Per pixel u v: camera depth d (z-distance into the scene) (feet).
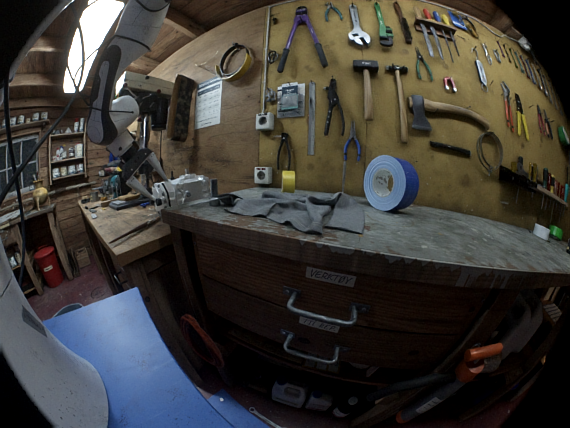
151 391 0.280
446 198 1.531
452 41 0.722
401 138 1.596
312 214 0.943
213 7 1.716
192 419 0.236
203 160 2.962
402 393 0.799
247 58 1.951
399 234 0.811
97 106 0.661
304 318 0.922
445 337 0.557
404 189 1.094
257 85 2.172
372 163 1.391
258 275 0.975
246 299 1.086
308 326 0.929
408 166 1.131
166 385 0.323
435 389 0.512
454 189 1.451
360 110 1.743
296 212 1.155
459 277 0.471
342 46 1.520
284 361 1.375
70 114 3.060
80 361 0.193
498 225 0.970
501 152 0.892
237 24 1.911
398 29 1.069
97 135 0.796
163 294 1.742
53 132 2.426
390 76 1.427
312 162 2.186
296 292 0.881
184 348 2.016
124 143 1.235
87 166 4.641
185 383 0.352
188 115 2.714
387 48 1.281
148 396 0.258
